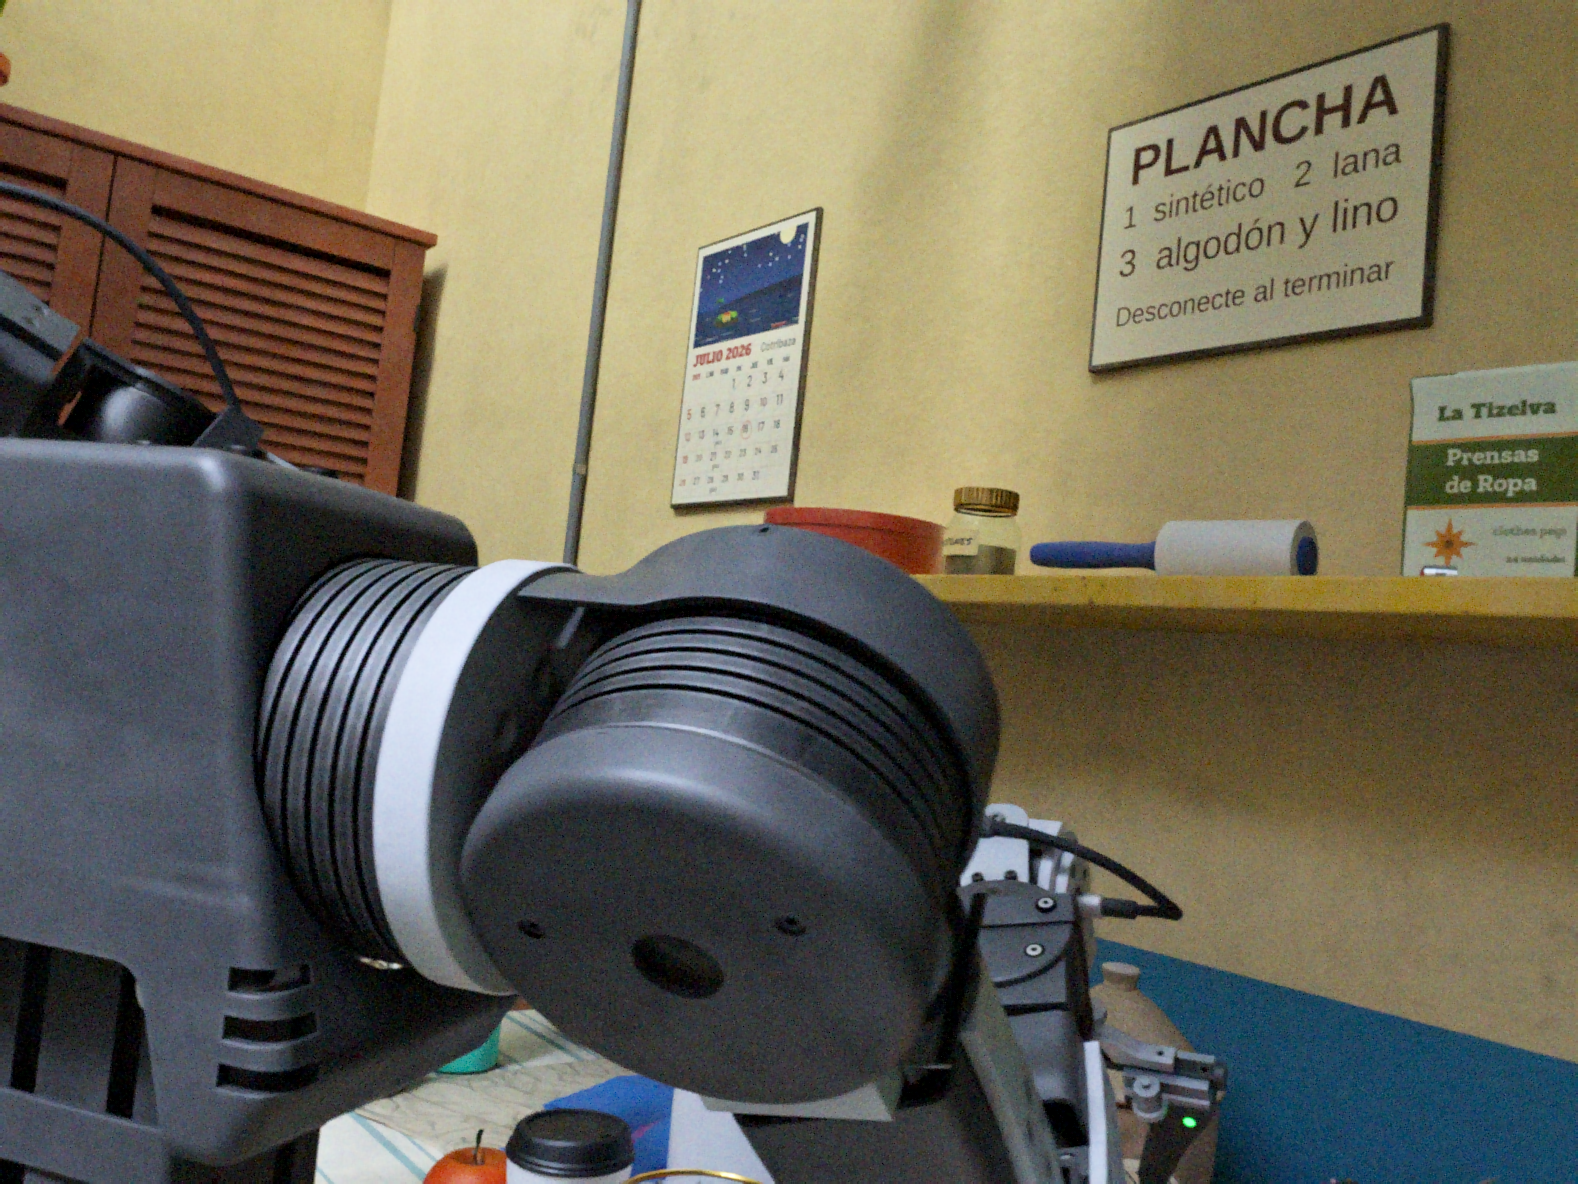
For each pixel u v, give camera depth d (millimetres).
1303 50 1053
